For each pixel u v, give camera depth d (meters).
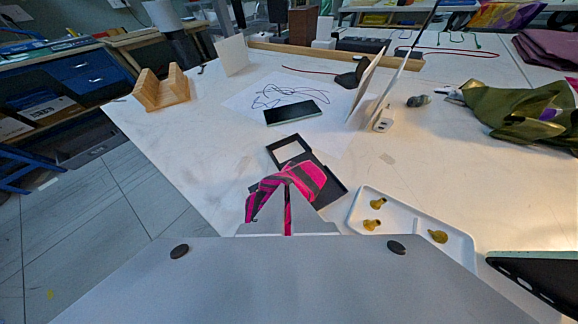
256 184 0.238
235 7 0.751
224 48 0.491
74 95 1.476
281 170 0.233
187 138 0.333
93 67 1.157
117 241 0.897
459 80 0.406
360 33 0.794
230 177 0.256
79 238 0.927
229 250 0.053
